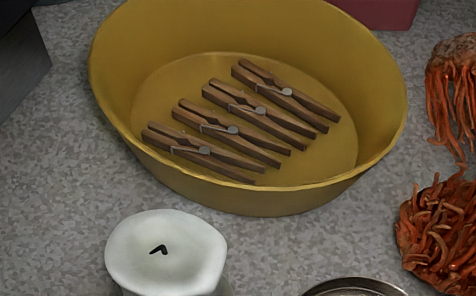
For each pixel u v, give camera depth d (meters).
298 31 0.430
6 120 0.442
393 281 0.393
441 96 0.414
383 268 0.397
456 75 0.410
